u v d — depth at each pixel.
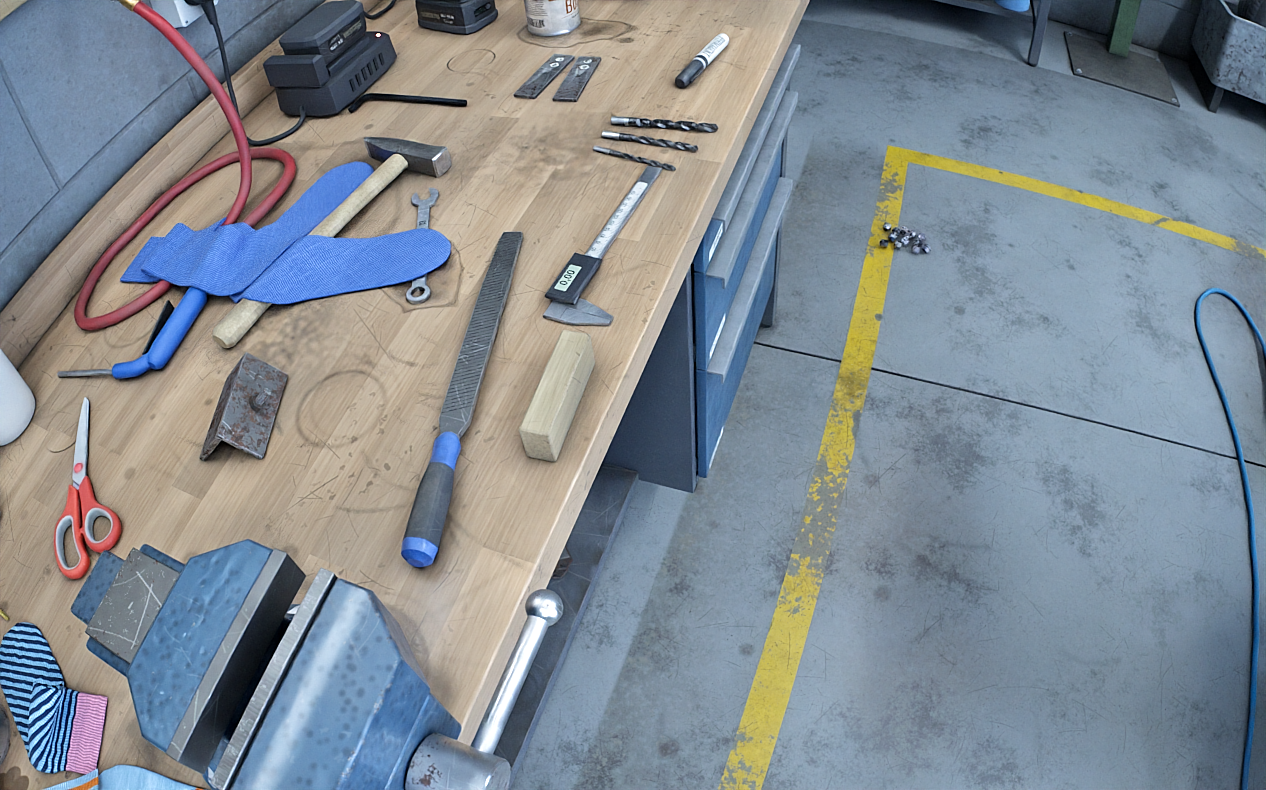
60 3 0.664
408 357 0.682
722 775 1.273
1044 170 2.250
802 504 1.597
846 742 1.290
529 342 0.682
